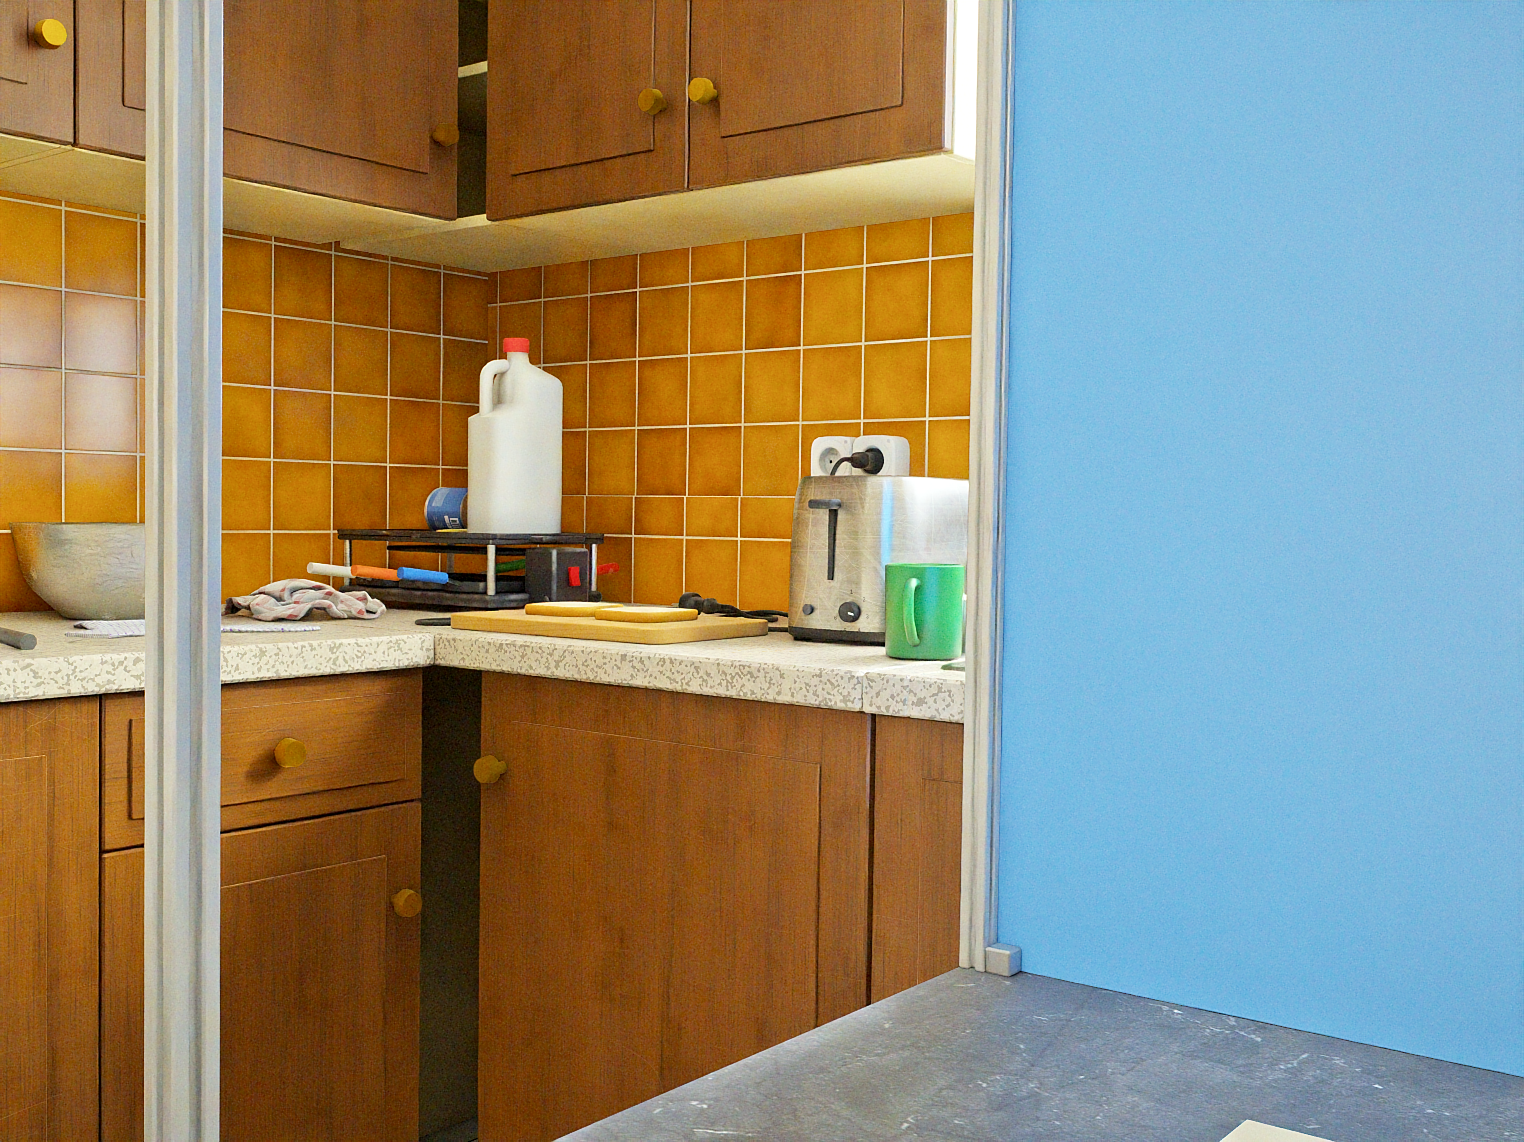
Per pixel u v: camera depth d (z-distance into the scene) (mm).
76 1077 1538
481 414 2224
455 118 2210
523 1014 1789
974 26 1779
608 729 1702
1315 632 983
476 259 2550
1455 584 932
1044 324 1093
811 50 1846
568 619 1855
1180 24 1029
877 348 2190
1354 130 963
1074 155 1077
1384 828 959
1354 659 969
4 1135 1480
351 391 2479
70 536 1889
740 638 1838
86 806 1536
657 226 2232
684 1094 869
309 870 1737
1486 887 925
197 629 580
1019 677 1110
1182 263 1031
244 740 1666
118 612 1947
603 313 2520
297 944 1726
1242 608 1011
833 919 1518
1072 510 1083
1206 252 1021
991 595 1101
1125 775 1062
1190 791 1035
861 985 1498
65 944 1524
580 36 2083
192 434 576
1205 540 1025
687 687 1603
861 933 1497
